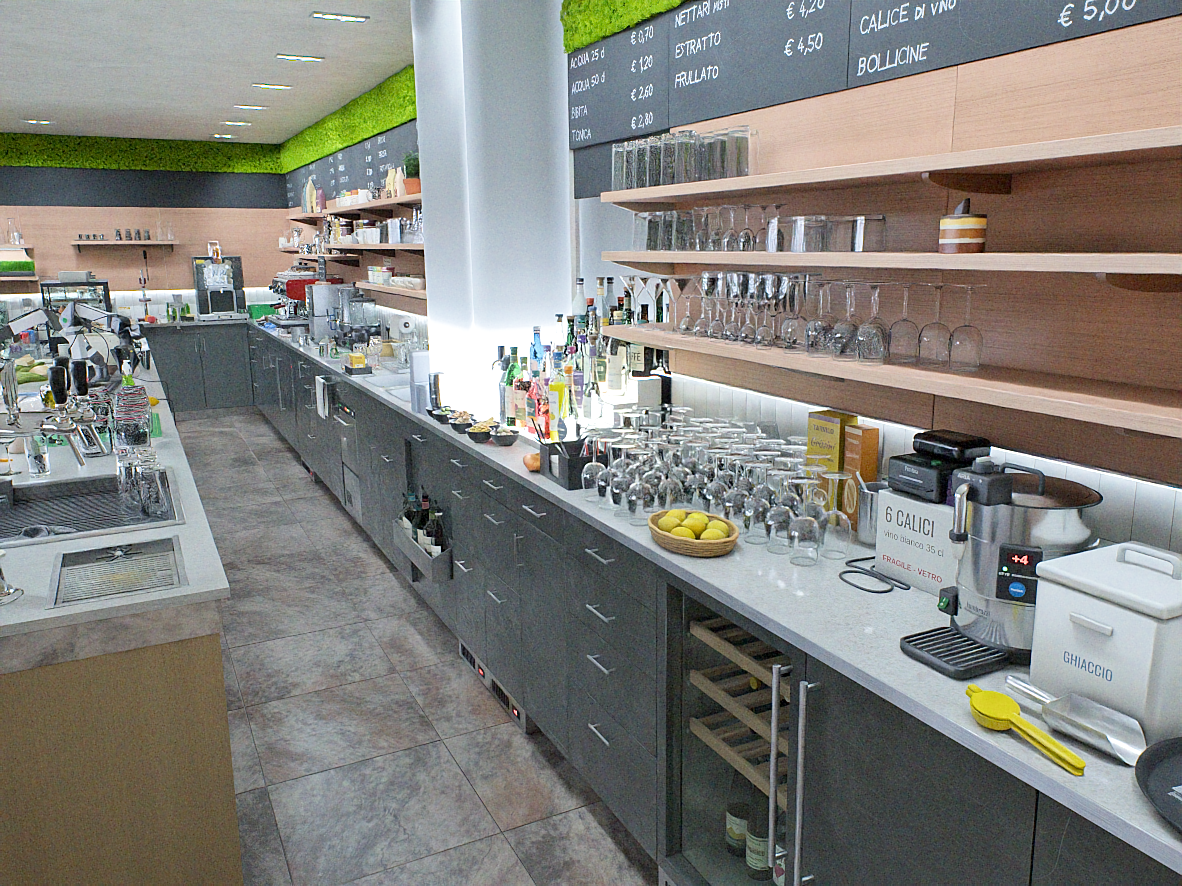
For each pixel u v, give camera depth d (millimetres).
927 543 1996
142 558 2310
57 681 1987
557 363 3292
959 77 2069
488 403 3867
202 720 2139
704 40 2899
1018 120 1949
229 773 2190
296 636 4237
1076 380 1839
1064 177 1869
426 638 4193
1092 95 1801
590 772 2855
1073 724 1399
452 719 3481
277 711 3564
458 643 4136
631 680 2535
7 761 1972
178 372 9329
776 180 2247
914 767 1598
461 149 3686
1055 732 1449
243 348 9576
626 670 2556
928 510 1983
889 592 2017
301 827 2859
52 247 9157
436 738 3351
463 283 3839
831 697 1776
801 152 2559
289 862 2701
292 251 9096
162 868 2160
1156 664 1376
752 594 2014
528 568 3146
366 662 3963
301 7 4201
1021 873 1421
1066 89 1847
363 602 4623
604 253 3081
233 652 4084
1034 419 1987
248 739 3368
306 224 9243
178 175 9530
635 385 3328
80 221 9223
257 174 9861
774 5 2590
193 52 5174
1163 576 1467
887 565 2108
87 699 2020
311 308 7027
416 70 4091
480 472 3490
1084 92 1815
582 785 3051
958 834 1526
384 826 2855
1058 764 1362
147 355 5667
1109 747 1357
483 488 3478
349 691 3711
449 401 4183
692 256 2610
